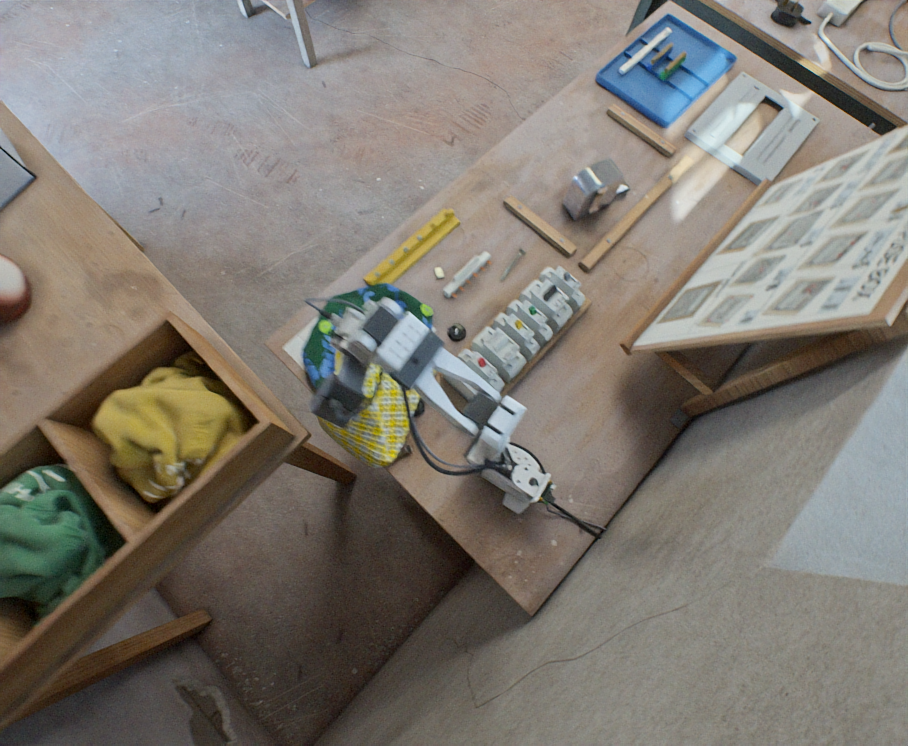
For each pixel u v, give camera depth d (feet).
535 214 2.594
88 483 1.952
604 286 2.511
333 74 6.656
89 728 2.850
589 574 1.883
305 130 6.331
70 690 2.732
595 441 2.253
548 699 1.383
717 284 2.015
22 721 2.557
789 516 1.100
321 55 6.766
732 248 2.198
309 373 2.269
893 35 3.203
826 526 1.077
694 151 2.812
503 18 7.092
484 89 6.631
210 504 2.184
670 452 2.215
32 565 1.801
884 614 0.714
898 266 1.273
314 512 4.822
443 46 6.876
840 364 1.459
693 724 0.863
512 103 6.561
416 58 6.788
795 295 1.527
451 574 4.672
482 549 2.093
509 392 2.319
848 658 0.709
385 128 6.370
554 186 2.704
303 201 5.974
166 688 3.639
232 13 6.999
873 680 0.653
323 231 5.844
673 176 2.700
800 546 1.062
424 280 2.496
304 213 5.918
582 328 2.433
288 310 5.506
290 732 4.219
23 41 6.752
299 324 2.404
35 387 2.471
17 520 1.799
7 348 2.535
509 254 2.557
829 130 2.895
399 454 2.191
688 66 3.013
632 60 2.953
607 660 1.280
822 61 3.128
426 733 2.032
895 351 1.250
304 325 2.403
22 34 6.795
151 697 3.446
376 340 1.351
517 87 6.656
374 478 4.941
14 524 1.792
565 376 2.351
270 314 5.485
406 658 3.752
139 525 1.986
